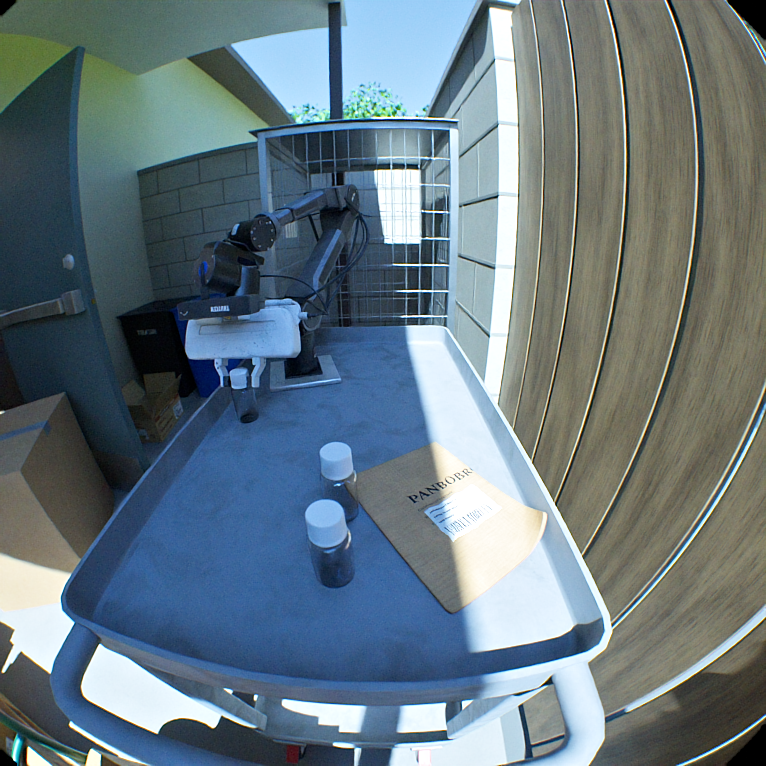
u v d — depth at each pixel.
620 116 0.310
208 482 0.392
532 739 0.454
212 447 0.461
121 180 1.809
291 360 0.654
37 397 1.178
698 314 0.263
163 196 2.083
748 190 0.153
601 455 0.468
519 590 0.249
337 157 1.470
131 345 2.105
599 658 0.359
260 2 1.119
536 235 0.670
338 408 0.563
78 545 0.806
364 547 0.308
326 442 0.475
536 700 0.506
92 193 1.554
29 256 0.855
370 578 0.275
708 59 0.113
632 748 0.185
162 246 2.264
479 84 0.725
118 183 1.785
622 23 0.204
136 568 0.261
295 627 0.228
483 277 0.952
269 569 0.281
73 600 0.183
